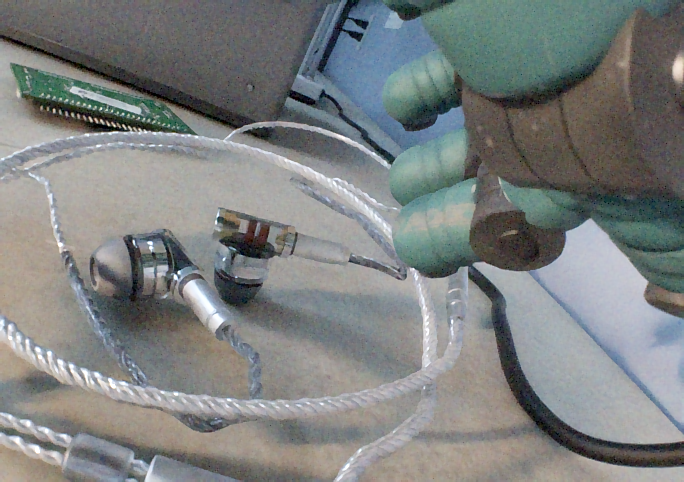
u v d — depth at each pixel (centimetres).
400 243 8.9
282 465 9.3
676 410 22.4
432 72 10.5
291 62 32.7
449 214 8.2
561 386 18.6
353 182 35.3
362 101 119.3
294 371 12.3
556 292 33.9
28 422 7.1
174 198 18.8
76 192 15.6
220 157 26.5
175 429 9.0
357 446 10.8
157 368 10.2
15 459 6.9
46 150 12.7
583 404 18.0
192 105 32.8
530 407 15.1
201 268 11.3
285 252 13.6
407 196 10.5
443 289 22.9
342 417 11.5
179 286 11.0
